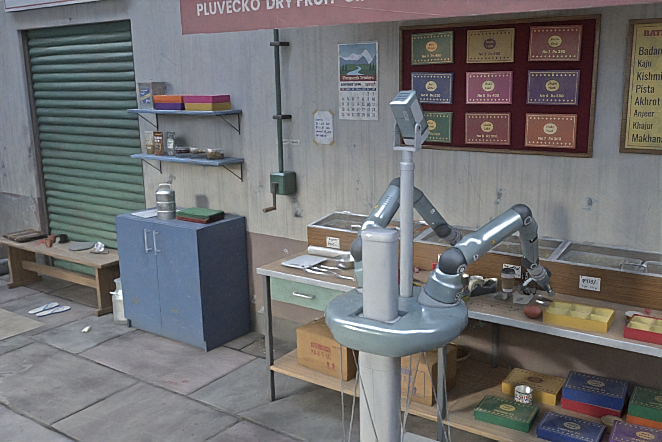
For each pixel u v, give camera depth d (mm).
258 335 4756
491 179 3543
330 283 3333
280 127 4199
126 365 4314
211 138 4696
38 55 5830
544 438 2944
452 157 3650
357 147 3998
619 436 2779
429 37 3565
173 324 4603
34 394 3942
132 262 4737
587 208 3282
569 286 3072
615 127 3135
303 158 4252
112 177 5530
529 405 3147
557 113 3264
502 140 3440
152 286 4657
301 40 4084
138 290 4759
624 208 3182
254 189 4551
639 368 3285
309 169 4241
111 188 5569
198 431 3498
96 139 5563
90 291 5807
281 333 4664
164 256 4517
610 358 3359
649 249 3152
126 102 5258
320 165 4184
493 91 3418
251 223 4629
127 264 4776
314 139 4172
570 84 3191
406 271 2611
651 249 3147
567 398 3174
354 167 4038
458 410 3212
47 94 5840
